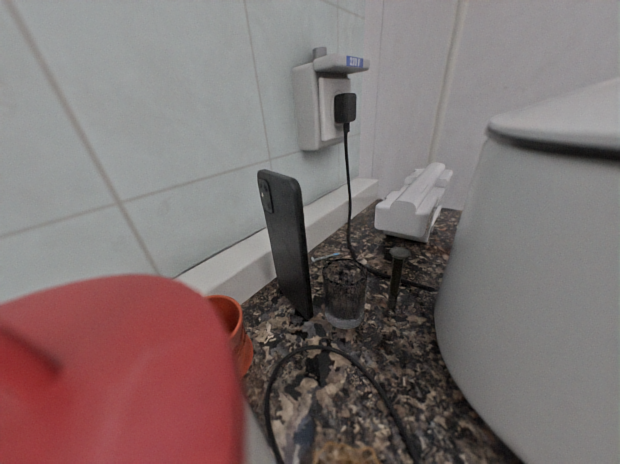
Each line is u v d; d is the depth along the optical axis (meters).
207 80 0.238
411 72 0.675
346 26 0.386
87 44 0.168
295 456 0.155
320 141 0.352
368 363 0.205
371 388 0.187
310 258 0.363
